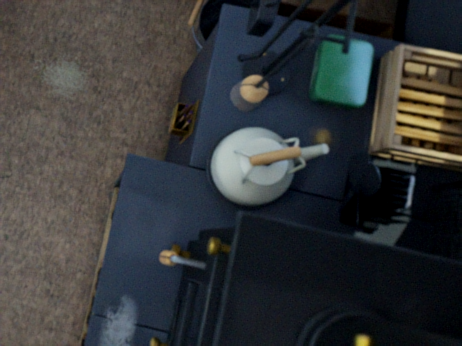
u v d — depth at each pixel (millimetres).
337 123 1402
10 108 2043
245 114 1406
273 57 1418
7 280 1957
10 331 1932
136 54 2070
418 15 1934
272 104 1410
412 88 1390
